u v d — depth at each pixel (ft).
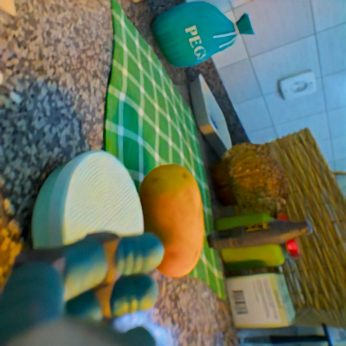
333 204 1.832
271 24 2.133
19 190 0.520
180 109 1.761
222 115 2.623
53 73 0.731
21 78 0.621
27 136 0.581
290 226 1.230
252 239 1.264
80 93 0.812
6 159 0.517
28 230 0.508
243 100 2.701
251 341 1.466
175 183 0.804
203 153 1.927
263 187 1.626
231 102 2.640
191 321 0.948
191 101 2.148
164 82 1.641
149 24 1.797
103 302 0.347
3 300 0.210
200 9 1.666
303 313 1.810
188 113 1.909
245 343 1.369
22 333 0.169
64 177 0.500
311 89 2.542
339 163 3.403
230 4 2.030
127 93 1.093
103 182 0.568
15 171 0.526
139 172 0.970
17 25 0.669
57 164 0.631
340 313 1.647
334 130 2.977
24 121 0.587
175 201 0.775
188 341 0.886
